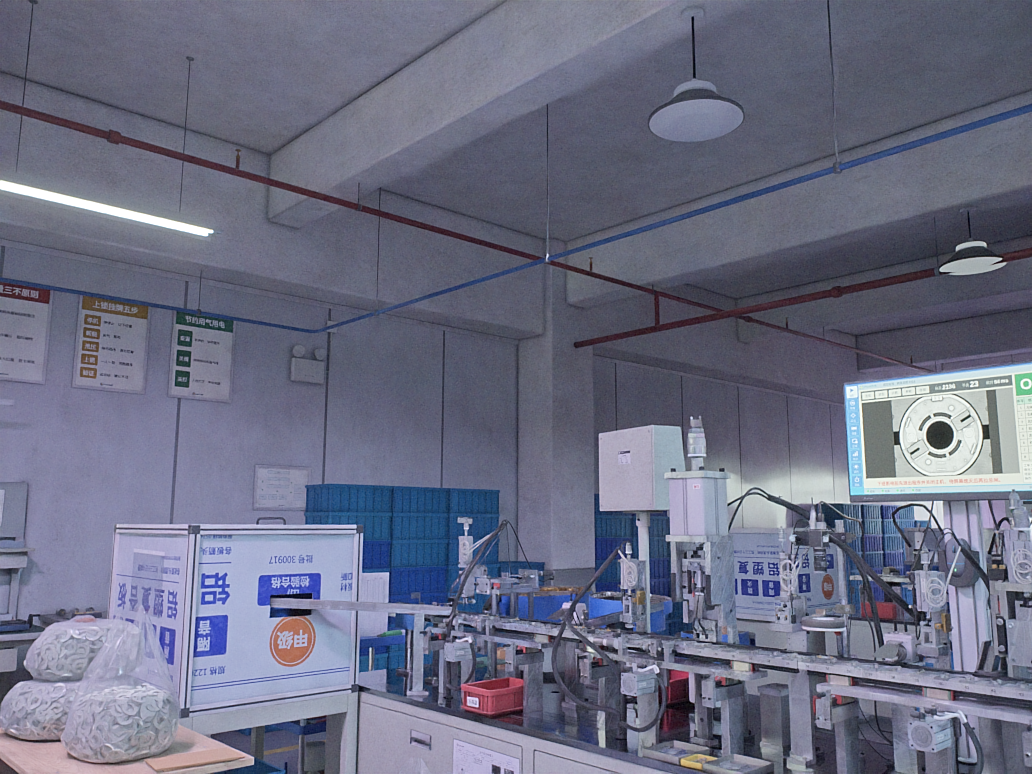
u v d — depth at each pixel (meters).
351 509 6.232
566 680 2.734
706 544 2.280
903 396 2.242
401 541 6.489
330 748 3.162
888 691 1.866
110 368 5.618
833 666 1.952
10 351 5.237
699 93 3.397
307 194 5.142
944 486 2.143
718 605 2.289
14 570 5.082
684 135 3.617
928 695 1.802
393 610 2.919
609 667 2.435
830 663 1.960
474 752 2.586
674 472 2.360
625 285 7.078
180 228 4.788
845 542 2.188
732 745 2.120
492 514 7.114
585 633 2.503
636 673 2.222
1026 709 1.688
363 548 6.263
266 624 2.854
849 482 2.325
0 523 5.055
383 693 2.951
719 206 3.845
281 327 6.256
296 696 2.884
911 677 1.825
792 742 2.140
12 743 2.323
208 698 2.699
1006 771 1.769
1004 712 1.662
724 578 2.300
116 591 3.173
